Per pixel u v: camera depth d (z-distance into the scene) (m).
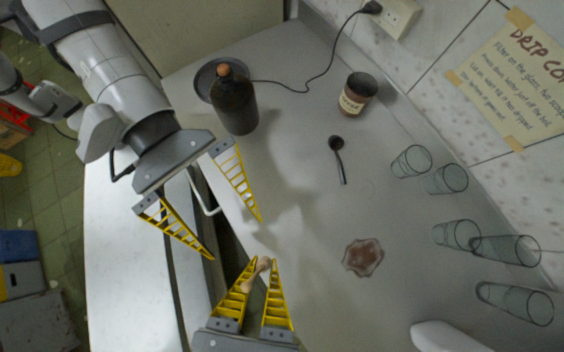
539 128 0.277
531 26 0.227
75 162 1.483
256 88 0.602
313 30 0.663
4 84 0.317
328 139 0.524
